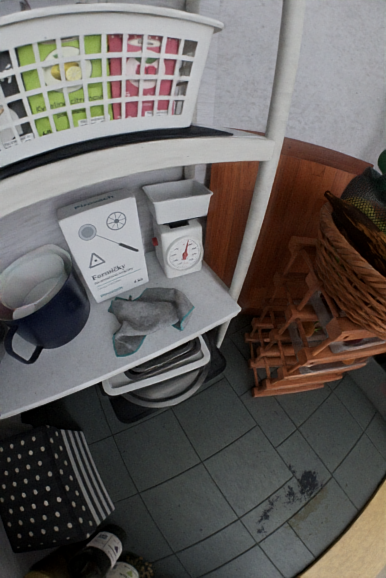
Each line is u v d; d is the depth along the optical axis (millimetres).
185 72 242
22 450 259
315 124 311
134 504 334
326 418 474
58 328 296
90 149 117
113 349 338
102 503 296
